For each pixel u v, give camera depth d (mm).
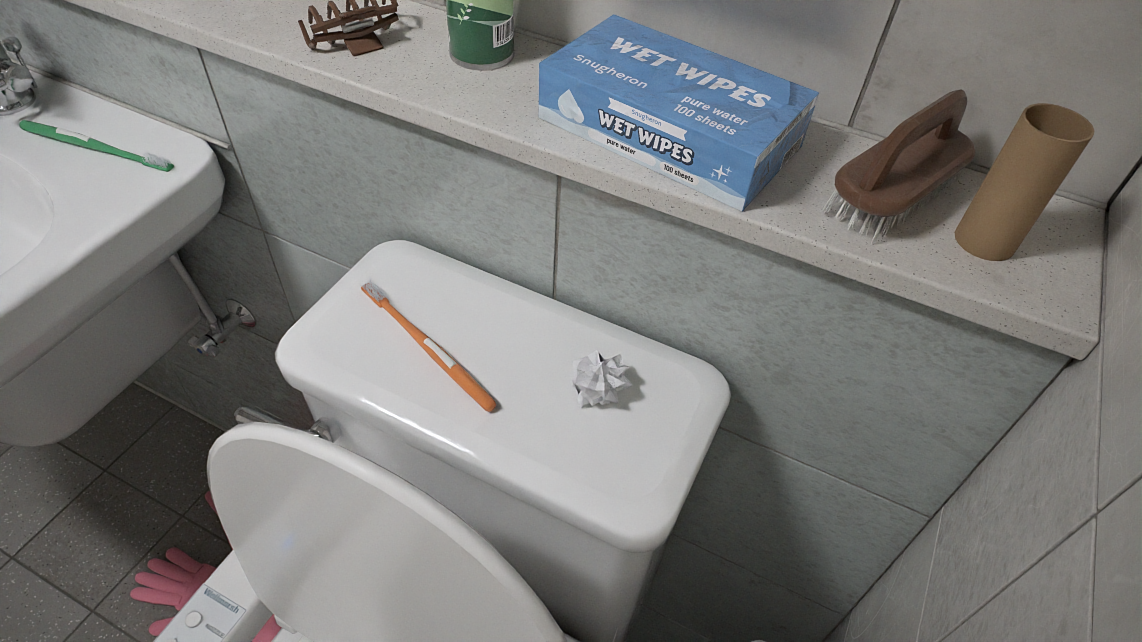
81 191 763
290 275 954
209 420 1519
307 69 658
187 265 1078
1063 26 507
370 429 679
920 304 542
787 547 839
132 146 814
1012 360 538
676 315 670
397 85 643
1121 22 491
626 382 635
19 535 1348
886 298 553
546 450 608
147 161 786
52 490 1409
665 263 633
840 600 861
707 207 555
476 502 679
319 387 650
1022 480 516
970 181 586
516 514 655
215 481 624
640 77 573
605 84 565
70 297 709
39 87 881
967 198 572
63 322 721
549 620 504
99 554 1332
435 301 711
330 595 671
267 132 772
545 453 606
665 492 589
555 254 693
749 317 630
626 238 635
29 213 851
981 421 588
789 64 614
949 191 577
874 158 504
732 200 549
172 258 964
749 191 538
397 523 503
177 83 789
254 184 850
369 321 691
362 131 702
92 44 814
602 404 632
